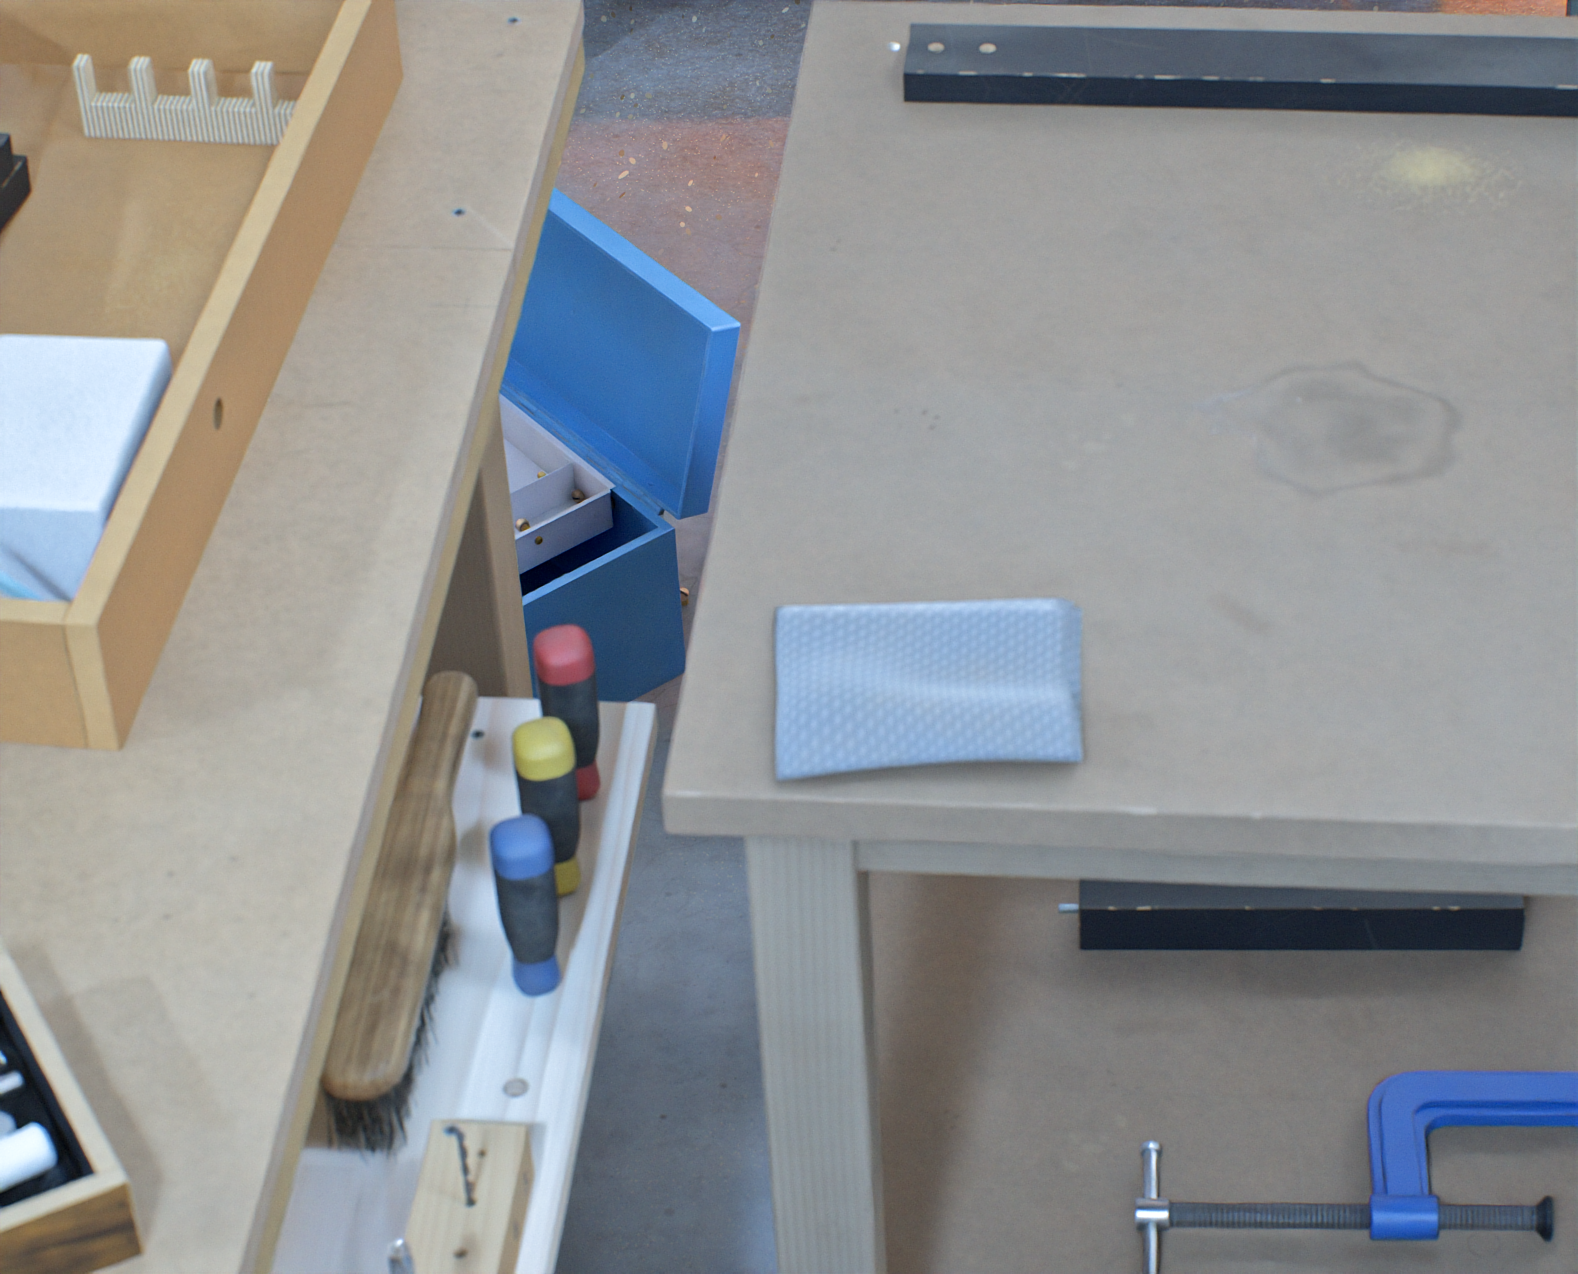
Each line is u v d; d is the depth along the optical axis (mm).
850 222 2125
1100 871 1845
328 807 1799
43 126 2217
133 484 1861
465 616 2449
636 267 2858
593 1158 2602
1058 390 2006
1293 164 2148
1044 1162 2288
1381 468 1948
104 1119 1661
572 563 3037
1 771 1827
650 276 2850
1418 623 1860
